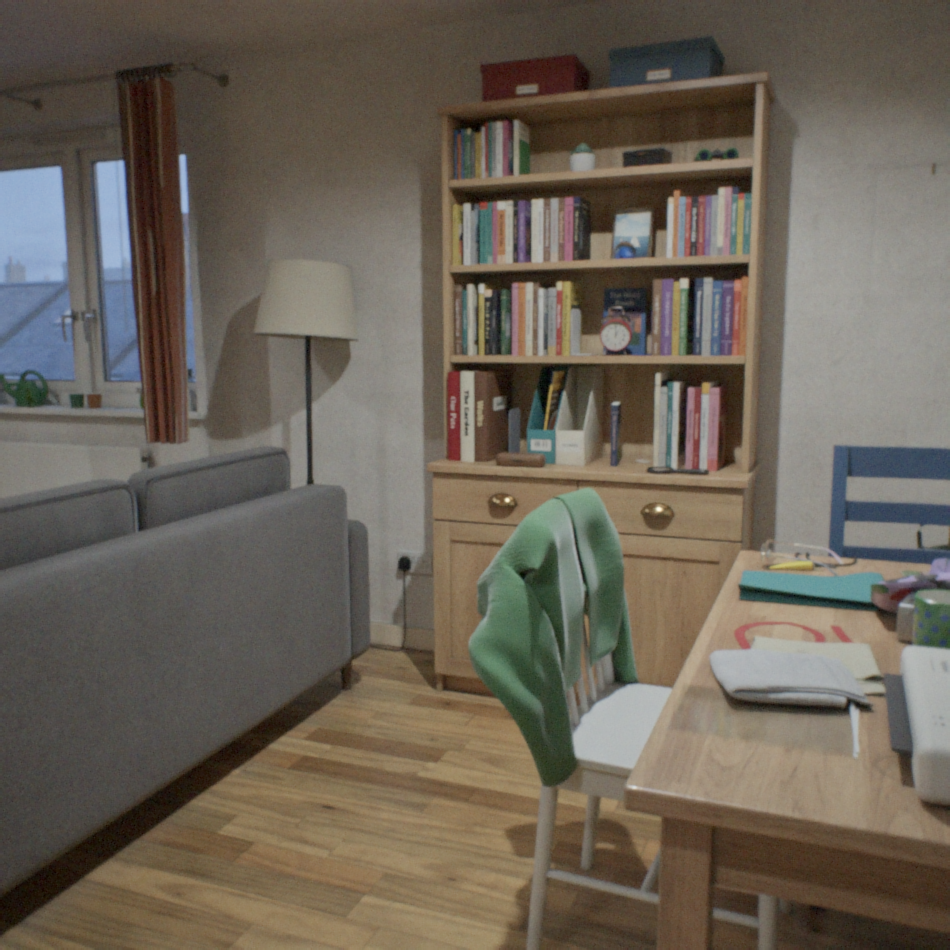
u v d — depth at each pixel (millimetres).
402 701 3165
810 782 1013
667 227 3078
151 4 3082
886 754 1079
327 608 2969
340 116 3492
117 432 4106
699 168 2776
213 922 1978
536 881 1796
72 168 4191
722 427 2976
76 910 2022
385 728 2949
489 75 2980
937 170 2790
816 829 935
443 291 3131
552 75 2917
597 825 2148
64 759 1975
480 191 3168
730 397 3080
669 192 3060
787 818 945
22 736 1870
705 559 2821
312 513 2859
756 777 1026
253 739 2874
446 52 3304
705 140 2996
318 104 3518
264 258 3702
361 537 3154
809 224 2943
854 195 2883
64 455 4142
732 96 2830
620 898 2052
